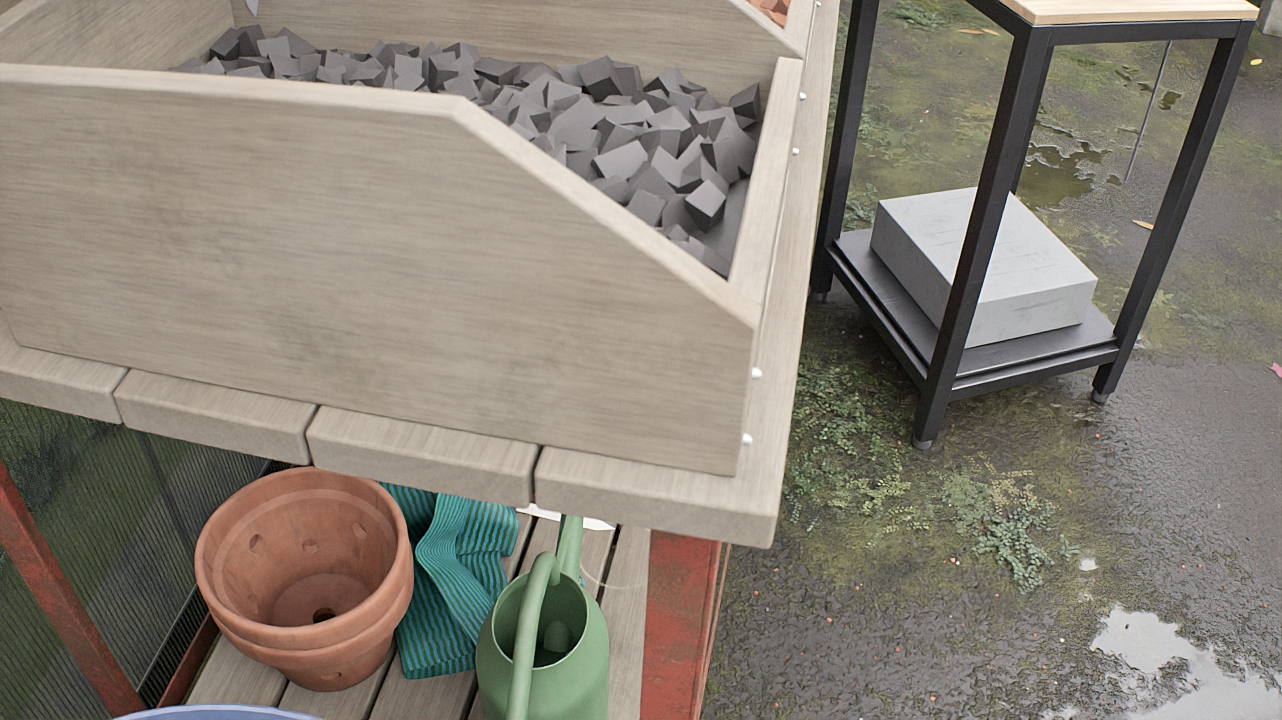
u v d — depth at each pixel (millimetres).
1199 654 1430
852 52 1690
